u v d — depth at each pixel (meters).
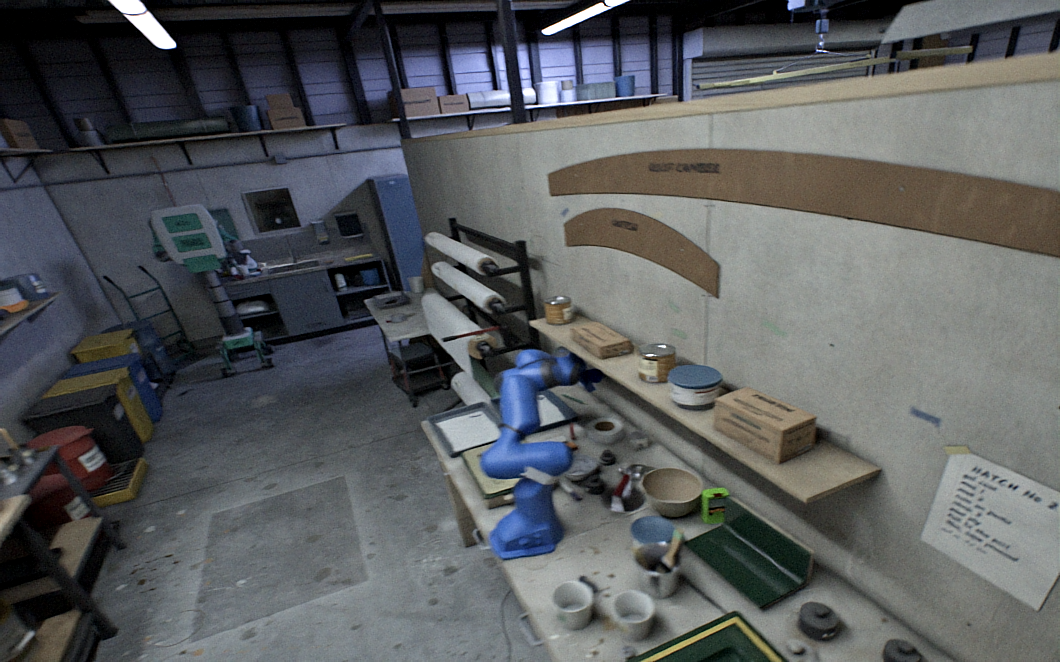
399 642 2.226
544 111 6.418
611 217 1.847
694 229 1.490
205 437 4.064
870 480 1.223
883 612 1.297
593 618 1.363
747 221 1.306
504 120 6.283
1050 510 0.904
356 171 5.903
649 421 2.085
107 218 5.229
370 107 5.789
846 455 1.238
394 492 3.187
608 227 1.886
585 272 2.169
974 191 0.851
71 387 3.774
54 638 2.180
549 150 2.111
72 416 3.478
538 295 2.720
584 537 1.633
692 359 1.696
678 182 1.478
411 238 5.983
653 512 1.705
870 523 1.263
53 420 3.443
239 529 3.011
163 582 2.684
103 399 3.532
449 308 3.071
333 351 5.525
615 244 1.880
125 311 5.605
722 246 1.412
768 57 7.243
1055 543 0.913
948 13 1.324
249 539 2.923
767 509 1.597
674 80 6.951
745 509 1.486
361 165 5.897
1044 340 0.836
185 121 4.980
